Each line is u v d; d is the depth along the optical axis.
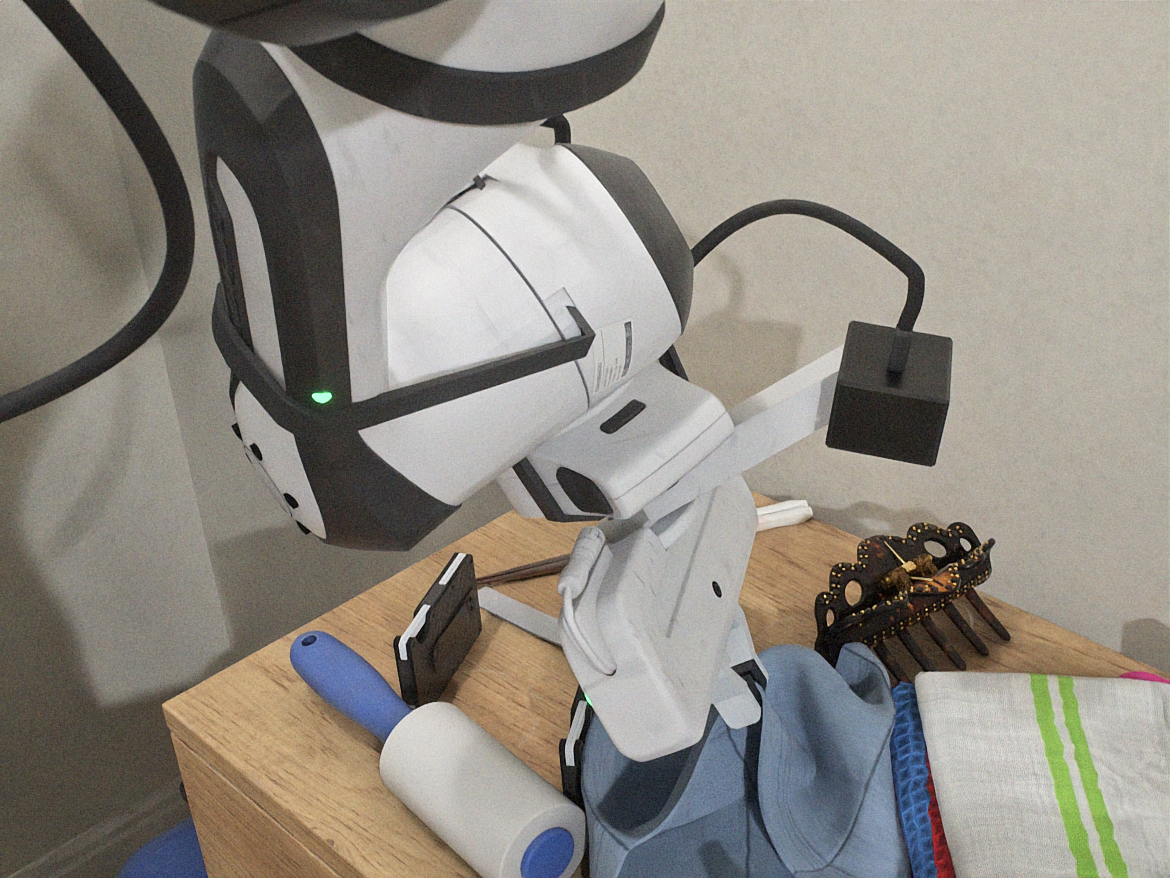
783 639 0.862
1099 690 0.731
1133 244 0.752
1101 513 0.829
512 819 0.682
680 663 0.652
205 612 1.803
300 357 0.460
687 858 0.718
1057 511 0.851
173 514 1.728
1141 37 0.707
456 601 0.846
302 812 0.766
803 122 0.874
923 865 0.658
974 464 0.881
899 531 0.946
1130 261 0.757
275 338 0.469
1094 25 0.722
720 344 0.999
